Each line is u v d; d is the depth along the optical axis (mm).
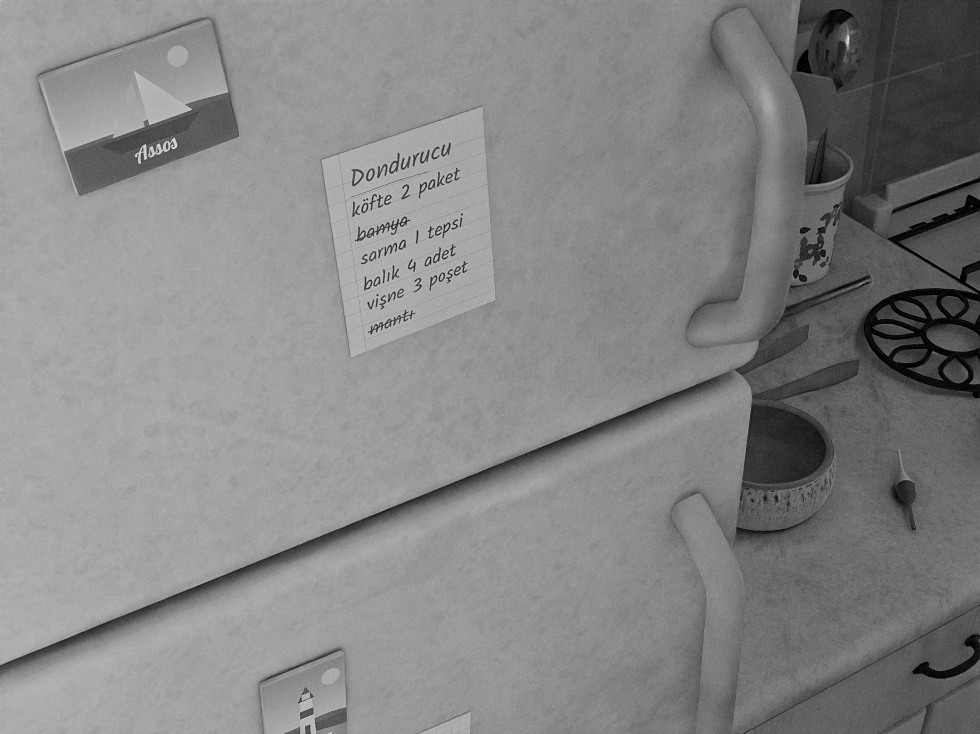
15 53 478
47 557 593
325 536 698
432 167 596
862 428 1394
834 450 1280
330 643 716
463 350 661
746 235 727
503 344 673
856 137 1772
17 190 503
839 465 1348
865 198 1754
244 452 621
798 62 1615
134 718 668
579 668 847
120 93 499
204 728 698
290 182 563
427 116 582
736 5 642
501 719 830
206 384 591
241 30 518
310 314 602
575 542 782
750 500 1239
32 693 629
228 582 673
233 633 675
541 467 743
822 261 1595
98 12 486
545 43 595
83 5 482
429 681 775
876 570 1231
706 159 683
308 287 594
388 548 704
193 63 508
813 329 1535
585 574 802
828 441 1283
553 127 621
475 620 769
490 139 606
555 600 799
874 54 1711
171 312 564
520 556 762
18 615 600
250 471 629
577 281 678
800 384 1429
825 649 1157
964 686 1375
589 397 726
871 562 1240
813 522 1283
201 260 559
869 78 1728
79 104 493
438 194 605
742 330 698
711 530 805
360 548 697
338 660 717
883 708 1298
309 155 561
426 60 568
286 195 565
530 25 586
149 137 514
